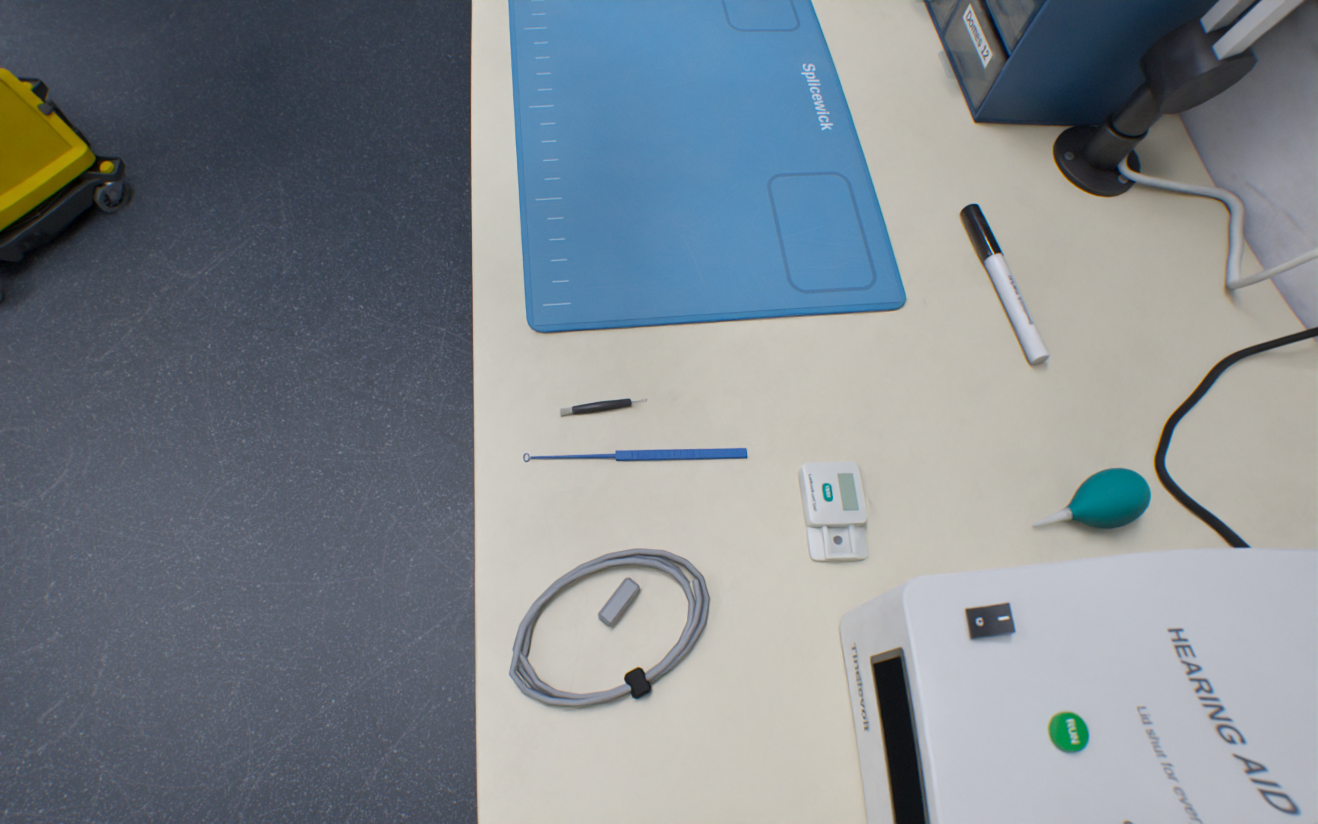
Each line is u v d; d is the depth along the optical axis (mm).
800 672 435
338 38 1672
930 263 542
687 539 464
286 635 1179
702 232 546
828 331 520
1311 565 358
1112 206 567
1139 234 557
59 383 1342
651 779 413
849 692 430
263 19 1703
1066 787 318
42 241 1436
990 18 606
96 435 1303
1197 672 338
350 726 1129
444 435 1308
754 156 573
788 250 541
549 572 456
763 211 553
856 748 419
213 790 1089
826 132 583
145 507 1255
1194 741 327
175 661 1160
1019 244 550
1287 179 542
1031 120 592
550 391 501
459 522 1250
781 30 627
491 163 572
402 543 1236
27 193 1328
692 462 483
